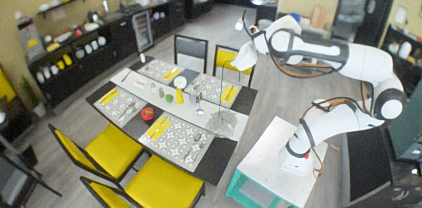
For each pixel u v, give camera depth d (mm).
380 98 309
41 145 1174
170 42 3640
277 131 926
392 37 1930
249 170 721
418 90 553
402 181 426
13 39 1115
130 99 1107
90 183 521
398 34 1828
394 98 264
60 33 1678
